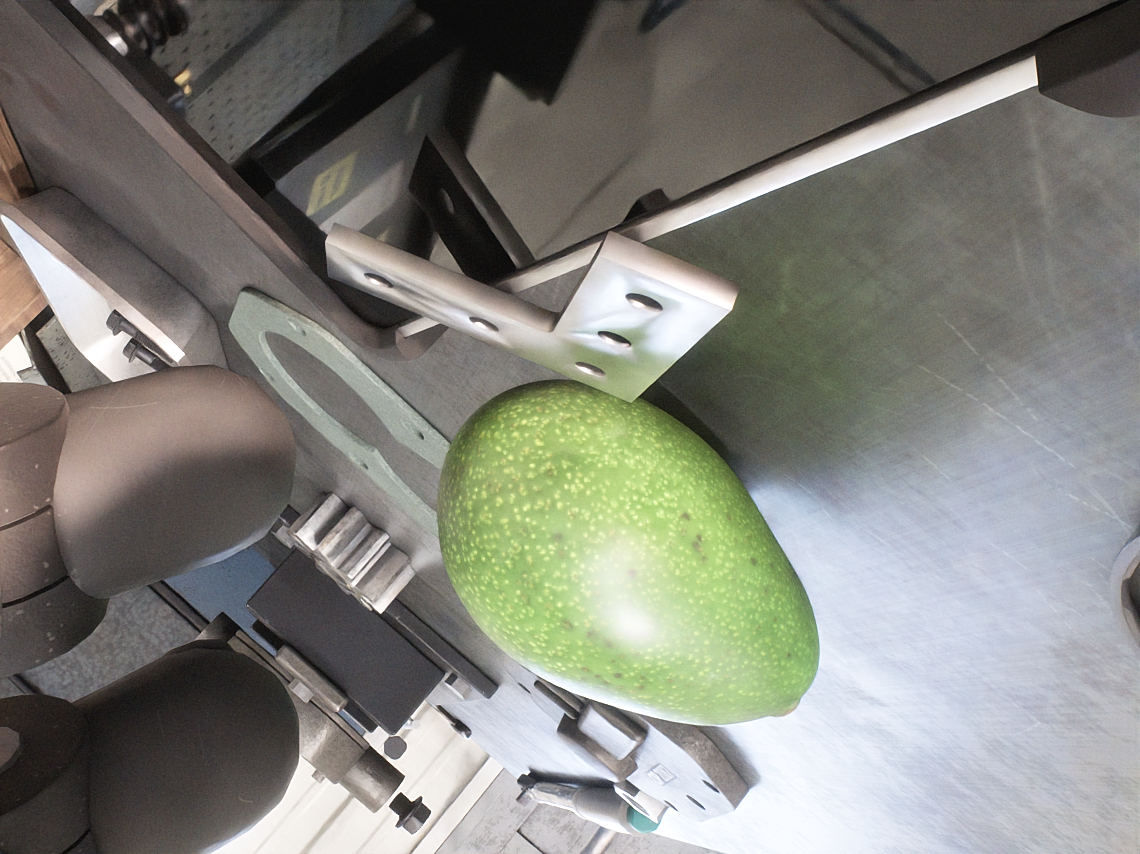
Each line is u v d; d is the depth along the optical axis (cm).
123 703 10.6
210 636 91.4
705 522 25.0
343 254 20.2
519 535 25.0
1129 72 8.5
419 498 53.3
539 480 25.1
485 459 26.0
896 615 28.1
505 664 63.7
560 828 258.8
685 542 24.7
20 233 57.3
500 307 19.8
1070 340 16.9
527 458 25.4
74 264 52.4
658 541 24.6
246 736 10.7
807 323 21.4
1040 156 14.7
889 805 39.9
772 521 29.0
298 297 42.5
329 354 44.2
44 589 9.8
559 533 24.7
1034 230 15.8
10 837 9.4
